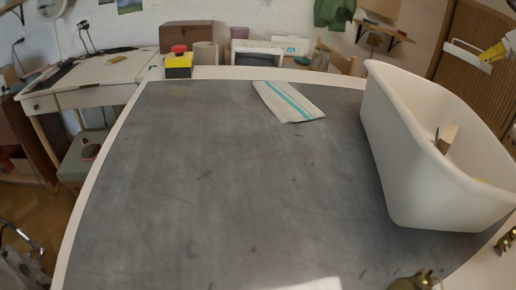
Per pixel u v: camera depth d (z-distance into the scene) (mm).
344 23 953
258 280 187
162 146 321
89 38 862
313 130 387
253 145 340
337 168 315
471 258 180
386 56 1195
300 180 292
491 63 674
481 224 181
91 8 801
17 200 939
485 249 184
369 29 976
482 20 632
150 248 200
